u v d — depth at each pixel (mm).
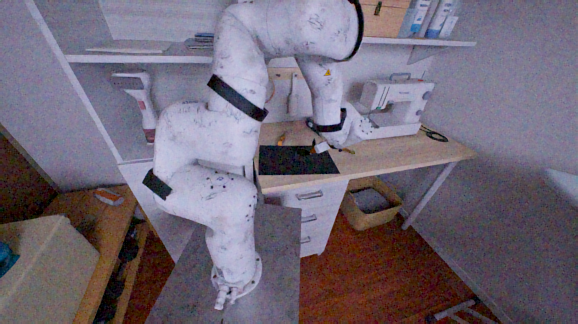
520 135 923
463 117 1134
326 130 522
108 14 722
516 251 988
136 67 839
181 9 769
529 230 934
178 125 279
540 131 862
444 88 1211
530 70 868
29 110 847
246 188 302
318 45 267
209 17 807
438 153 1018
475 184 1120
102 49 545
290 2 247
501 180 1009
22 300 497
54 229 610
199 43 678
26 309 502
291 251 541
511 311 1038
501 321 1075
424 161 951
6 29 693
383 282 1209
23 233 591
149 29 778
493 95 997
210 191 289
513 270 1009
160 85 904
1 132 867
